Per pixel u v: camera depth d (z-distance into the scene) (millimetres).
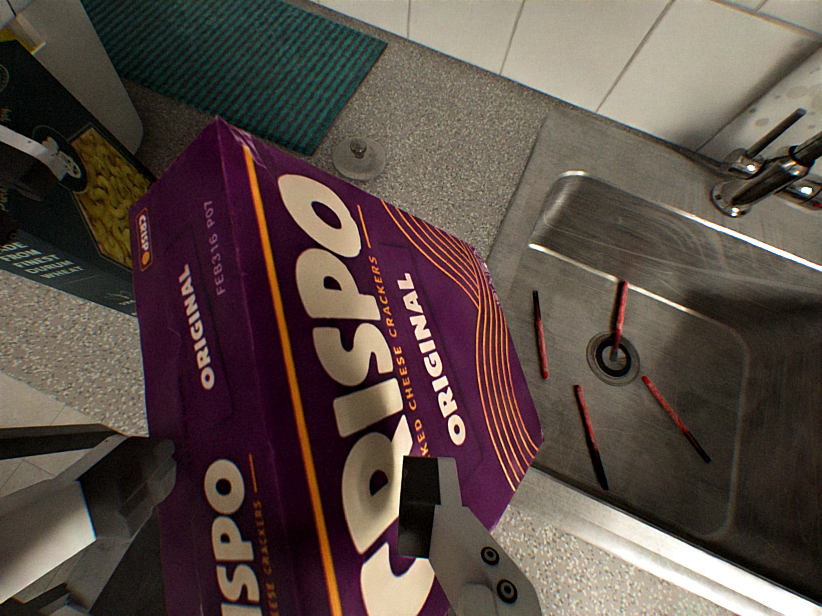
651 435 508
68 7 279
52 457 1062
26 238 172
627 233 494
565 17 394
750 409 519
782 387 492
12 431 571
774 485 449
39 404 1107
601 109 468
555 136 455
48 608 795
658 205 435
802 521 408
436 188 416
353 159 411
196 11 476
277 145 419
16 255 180
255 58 456
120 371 323
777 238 428
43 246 180
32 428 609
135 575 787
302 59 462
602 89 445
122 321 338
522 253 394
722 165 405
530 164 434
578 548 305
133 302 261
